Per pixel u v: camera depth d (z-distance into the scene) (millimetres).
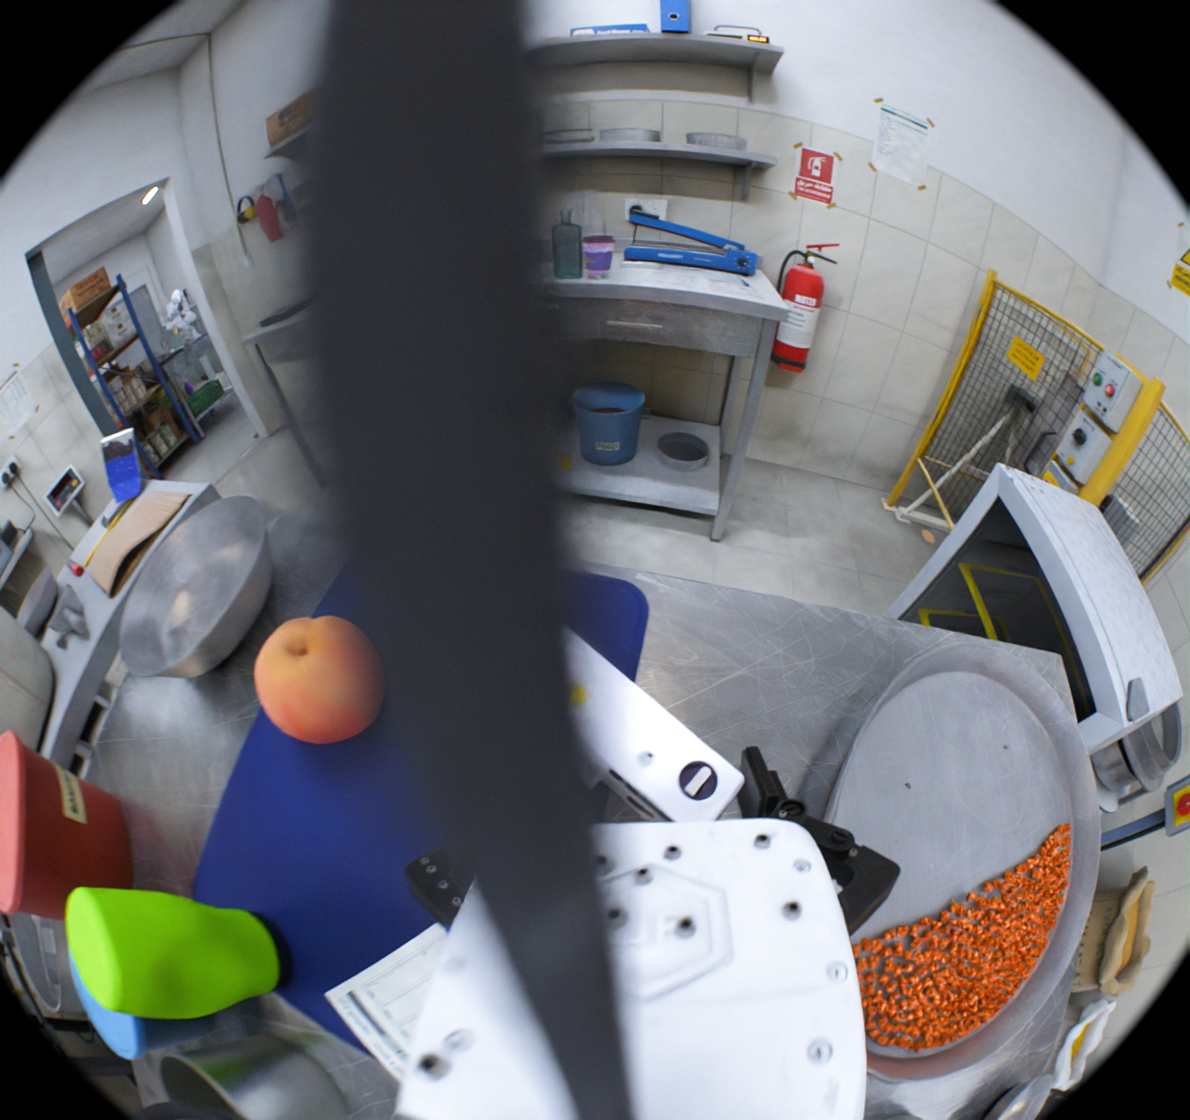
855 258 929
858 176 677
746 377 1475
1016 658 200
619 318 913
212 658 228
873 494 1640
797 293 1016
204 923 88
